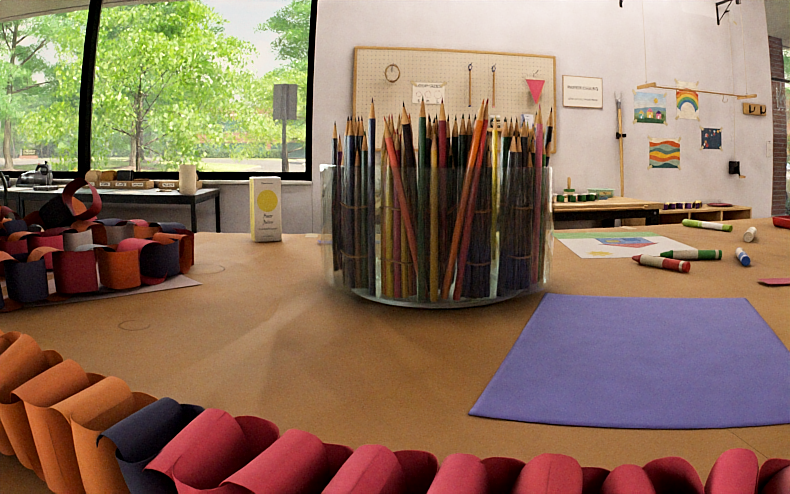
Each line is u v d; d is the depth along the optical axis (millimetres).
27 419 151
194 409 181
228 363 346
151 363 322
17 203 2231
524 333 444
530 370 359
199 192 2683
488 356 391
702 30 3778
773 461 133
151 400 189
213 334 404
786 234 947
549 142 556
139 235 672
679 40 3731
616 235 1017
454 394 321
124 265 490
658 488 150
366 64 3240
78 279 434
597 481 155
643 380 328
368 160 509
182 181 2540
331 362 369
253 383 317
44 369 183
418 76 3309
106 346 336
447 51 3340
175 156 8639
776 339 372
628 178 3656
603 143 3607
